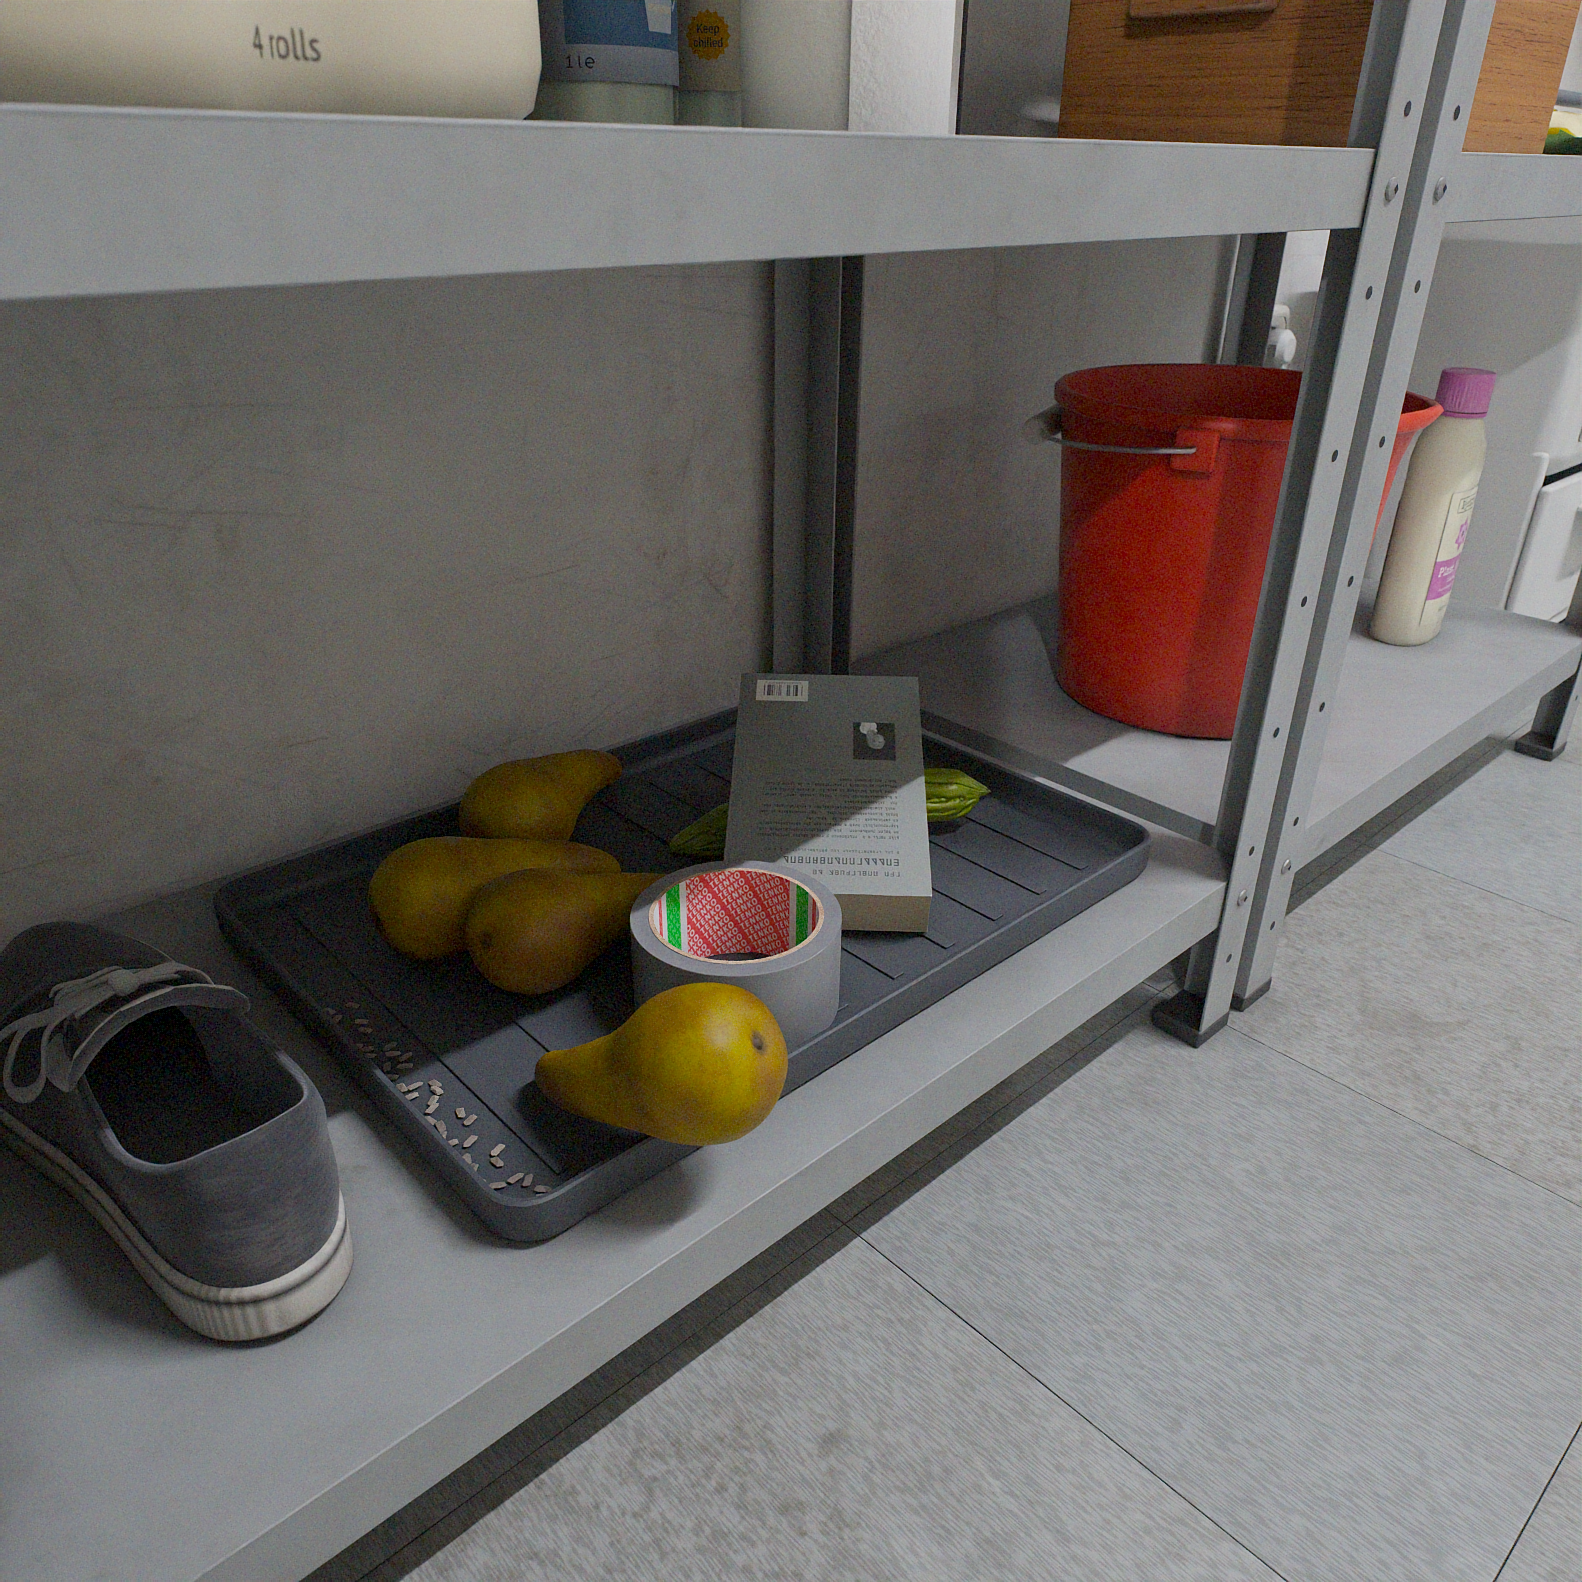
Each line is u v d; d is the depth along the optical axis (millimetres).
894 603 1071
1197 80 732
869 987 614
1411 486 1027
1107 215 432
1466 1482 517
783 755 708
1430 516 1022
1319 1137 700
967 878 708
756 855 652
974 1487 513
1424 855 989
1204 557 824
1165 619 856
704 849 713
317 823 764
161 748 683
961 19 599
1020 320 1056
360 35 348
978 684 985
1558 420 1185
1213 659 859
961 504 1087
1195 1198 658
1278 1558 488
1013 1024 597
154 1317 441
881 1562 485
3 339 569
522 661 827
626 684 895
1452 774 1121
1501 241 1172
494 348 736
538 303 745
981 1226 639
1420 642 1075
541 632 829
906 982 586
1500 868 972
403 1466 406
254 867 720
